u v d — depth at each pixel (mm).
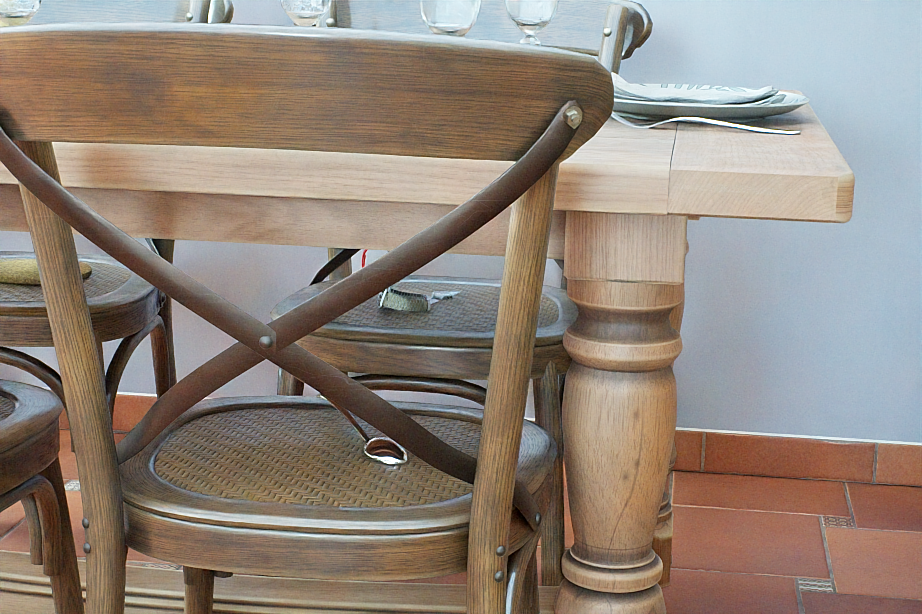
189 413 1817
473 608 1514
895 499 3078
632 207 1507
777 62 3036
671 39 3054
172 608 2046
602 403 1661
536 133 1313
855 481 3165
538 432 1782
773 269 3112
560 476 2245
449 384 2215
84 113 1319
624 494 1682
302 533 1501
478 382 3232
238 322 1380
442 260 3193
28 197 1431
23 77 1331
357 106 1281
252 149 1545
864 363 3123
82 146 1565
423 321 2289
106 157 1564
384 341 2212
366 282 1352
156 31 1275
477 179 1521
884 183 3053
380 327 2244
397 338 2207
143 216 1722
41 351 3341
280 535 1502
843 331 3117
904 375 3118
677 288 1658
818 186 1481
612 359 1646
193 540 1521
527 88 1295
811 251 3095
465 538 1527
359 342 2221
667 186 1499
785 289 3116
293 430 1761
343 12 2633
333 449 1698
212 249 3251
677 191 1498
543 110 1307
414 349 2209
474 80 1280
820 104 3041
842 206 1483
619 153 1571
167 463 1651
